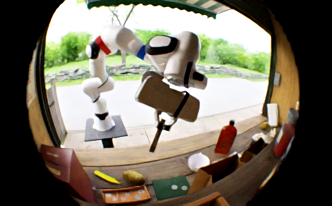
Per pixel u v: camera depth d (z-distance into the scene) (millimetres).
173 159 621
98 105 859
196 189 320
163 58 410
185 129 2399
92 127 935
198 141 763
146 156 632
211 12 1528
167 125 360
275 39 760
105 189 391
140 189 425
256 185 114
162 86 345
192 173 529
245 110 3220
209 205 84
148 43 403
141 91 316
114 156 602
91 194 320
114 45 517
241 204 87
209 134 831
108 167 522
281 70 789
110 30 498
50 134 431
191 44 371
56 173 191
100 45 554
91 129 908
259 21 647
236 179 146
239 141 733
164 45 377
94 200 304
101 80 798
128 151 654
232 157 339
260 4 603
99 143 1831
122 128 977
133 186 441
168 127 361
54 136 451
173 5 1349
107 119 934
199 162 573
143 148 690
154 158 622
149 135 2184
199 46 389
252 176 140
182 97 376
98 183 412
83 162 507
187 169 553
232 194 119
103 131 908
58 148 305
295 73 561
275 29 693
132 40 520
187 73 346
